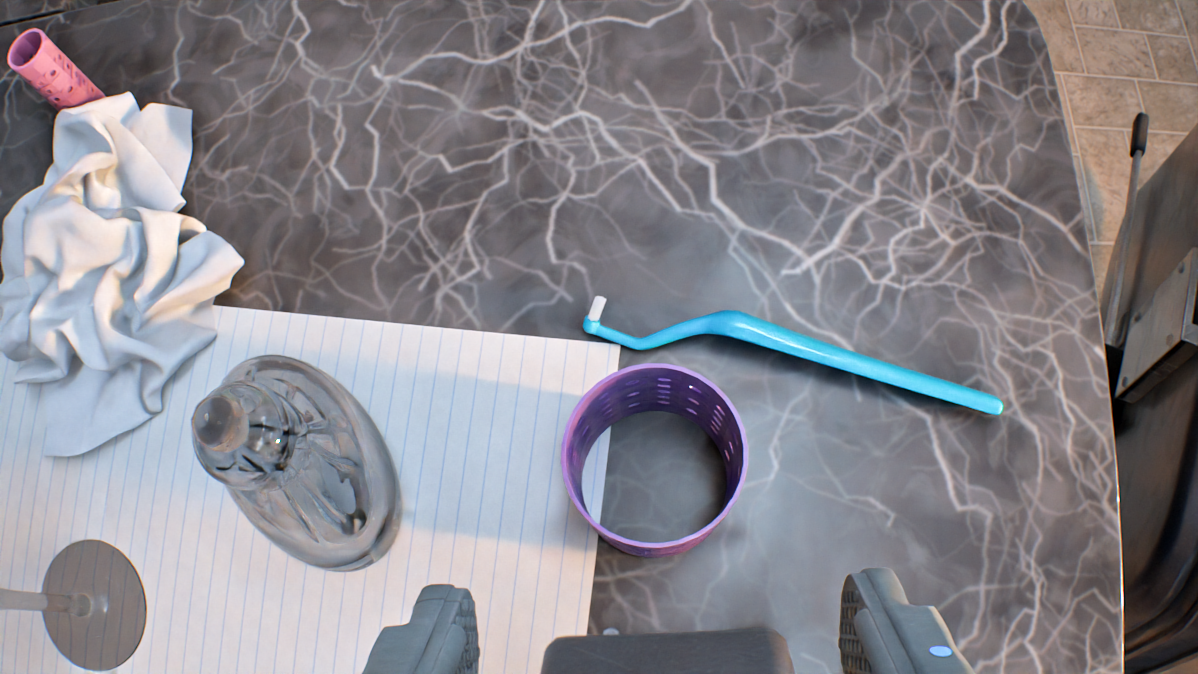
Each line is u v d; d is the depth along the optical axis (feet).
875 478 1.164
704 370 1.220
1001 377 1.184
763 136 1.303
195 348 1.247
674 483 1.183
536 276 1.272
